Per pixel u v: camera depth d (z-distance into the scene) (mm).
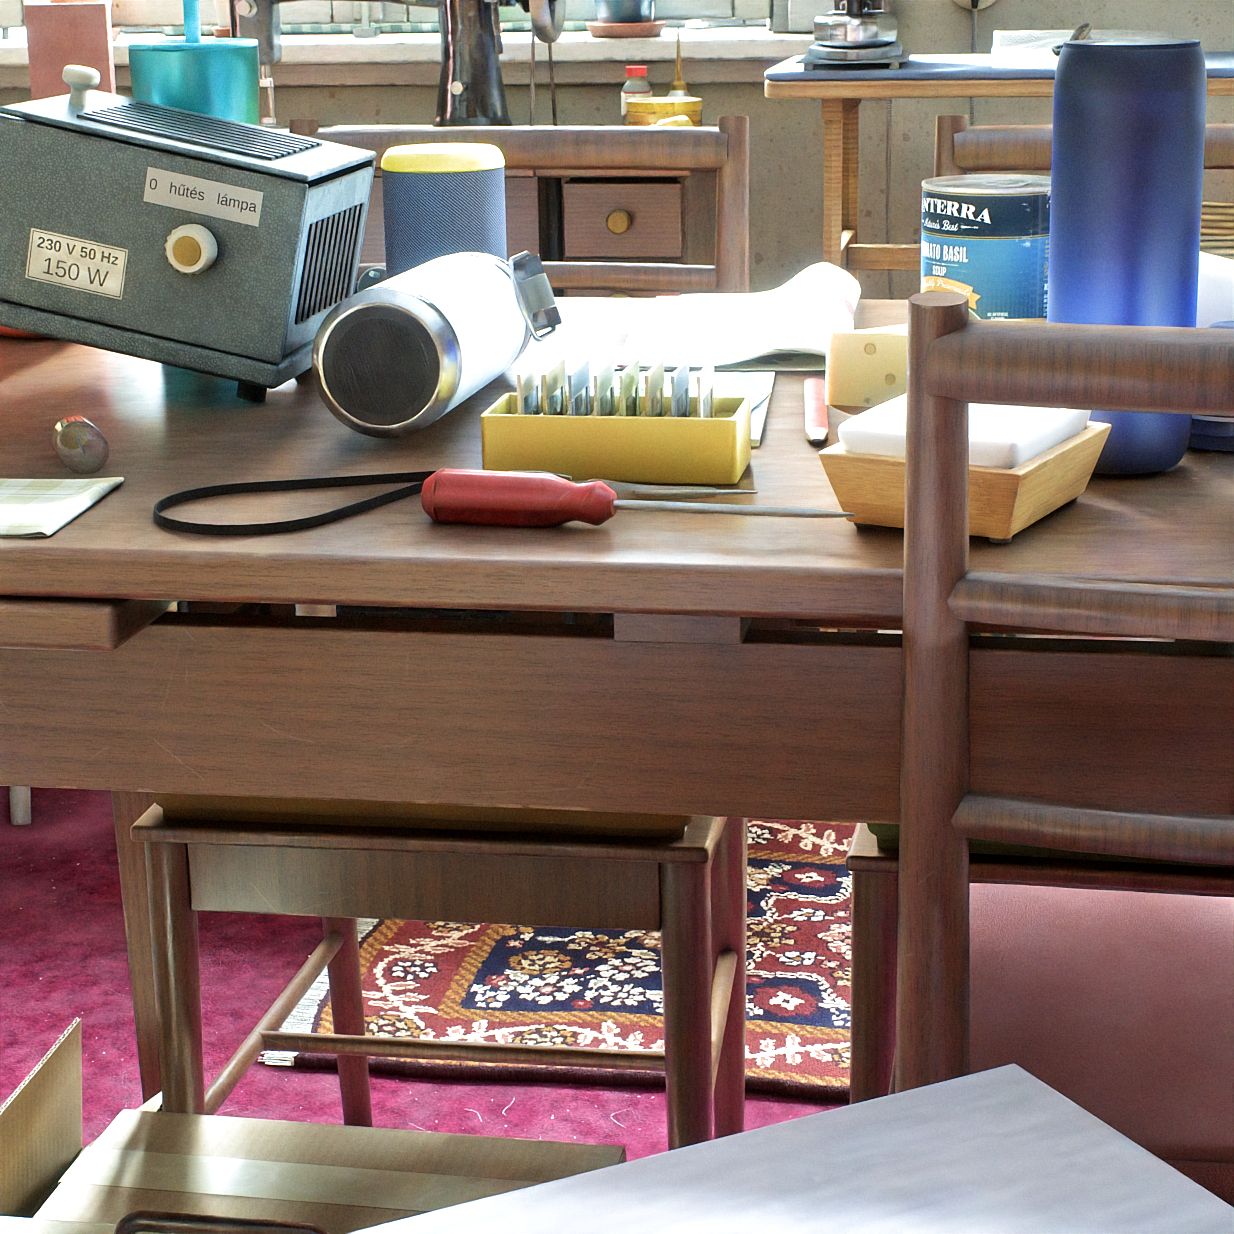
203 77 1596
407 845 1684
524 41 3384
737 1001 2102
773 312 1705
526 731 1194
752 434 1346
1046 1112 933
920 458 1012
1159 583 1058
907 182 3441
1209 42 3324
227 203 1440
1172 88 1183
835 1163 897
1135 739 1144
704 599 1094
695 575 1092
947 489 1014
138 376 1580
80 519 1198
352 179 1524
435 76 3496
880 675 1157
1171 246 1204
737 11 3450
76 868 2862
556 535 1149
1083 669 1139
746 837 2055
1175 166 1194
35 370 1609
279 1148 1686
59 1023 2456
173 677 1219
